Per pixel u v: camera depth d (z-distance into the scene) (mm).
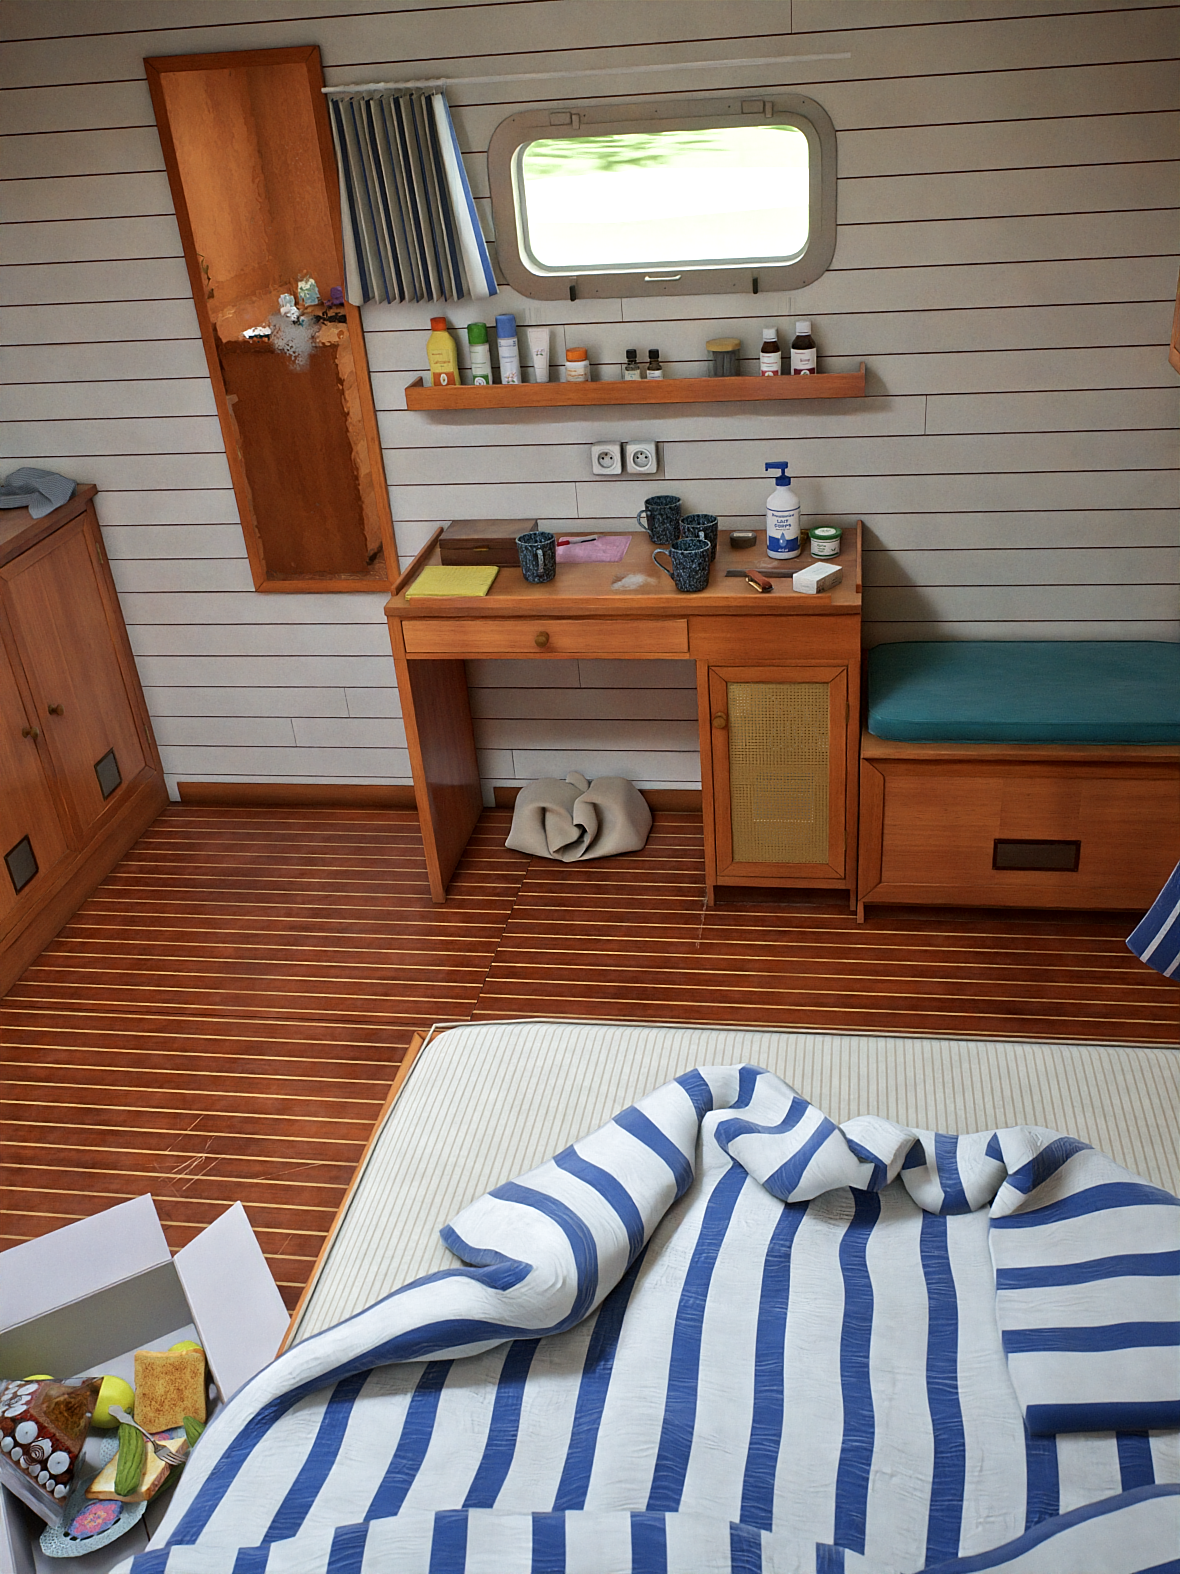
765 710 2946
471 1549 1235
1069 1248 1476
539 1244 1467
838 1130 1581
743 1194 1613
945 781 2906
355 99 2881
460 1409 1383
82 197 3063
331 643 3524
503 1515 1258
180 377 3235
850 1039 1890
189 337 3184
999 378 2968
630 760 3565
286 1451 1360
